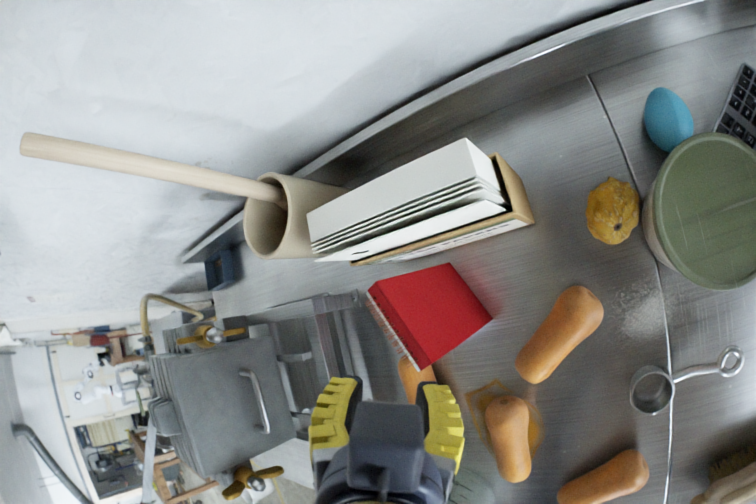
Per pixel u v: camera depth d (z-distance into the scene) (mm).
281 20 221
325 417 142
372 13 238
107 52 172
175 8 168
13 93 138
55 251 502
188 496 2644
